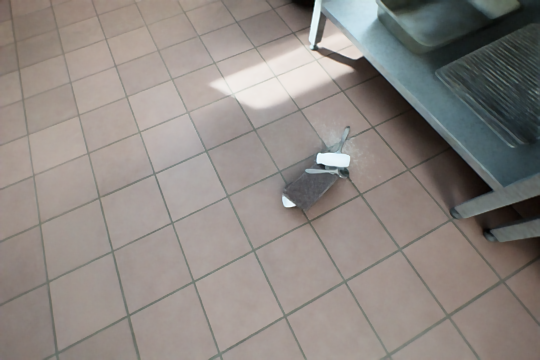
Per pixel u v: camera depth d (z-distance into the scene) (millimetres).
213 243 736
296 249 721
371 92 943
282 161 838
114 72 1031
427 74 716
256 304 668
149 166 848
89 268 720
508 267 683
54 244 752
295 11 1148
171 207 786
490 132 632
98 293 692
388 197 774
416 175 801
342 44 1051
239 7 1173
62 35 1136
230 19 1141
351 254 711
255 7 1169
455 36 689
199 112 933
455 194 771
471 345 615
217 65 1027
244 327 647
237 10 1165
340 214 758
